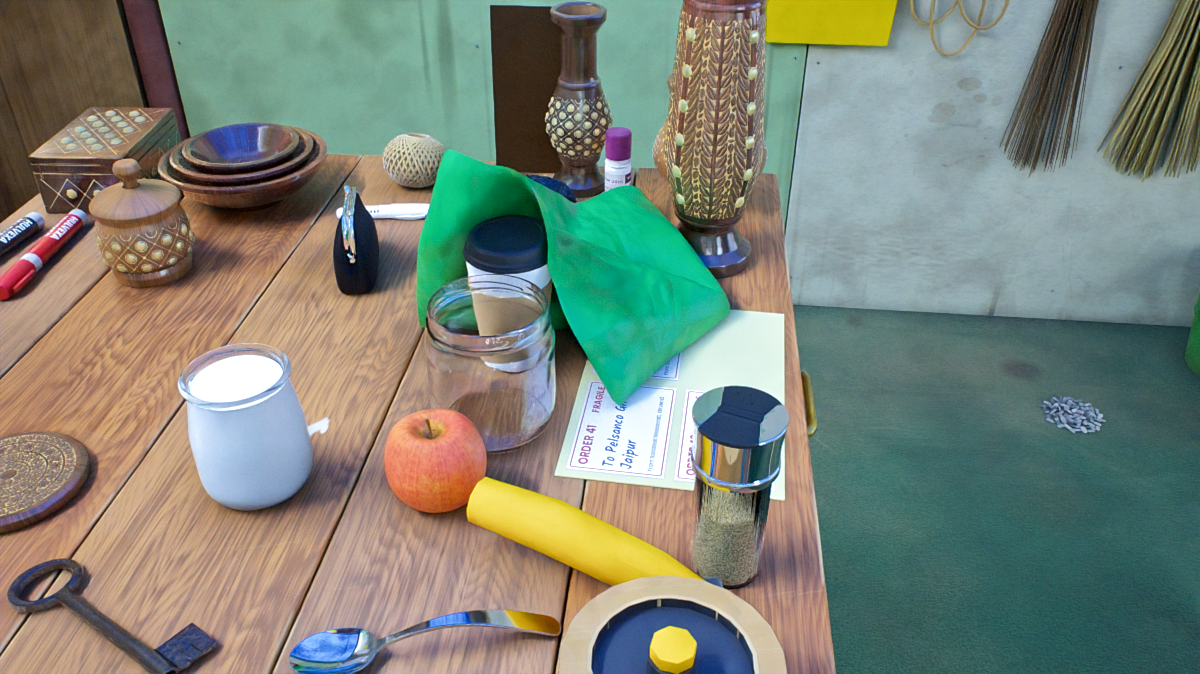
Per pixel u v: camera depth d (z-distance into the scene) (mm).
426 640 547
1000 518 1756
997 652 1517
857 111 2068
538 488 648
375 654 530
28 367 759
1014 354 2176
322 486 649
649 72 2068
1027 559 1675
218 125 2240
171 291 852
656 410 713
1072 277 2227
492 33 975
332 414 712
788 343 787
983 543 1706
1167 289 2218
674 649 460
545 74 994
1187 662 1502
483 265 694
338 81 2151
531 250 693
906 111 2057
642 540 609
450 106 2156
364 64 2124
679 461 667
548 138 1030
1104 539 1714
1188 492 1812
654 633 468
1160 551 1691
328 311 825
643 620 497
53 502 624
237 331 801
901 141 2093
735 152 805
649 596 502
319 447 682
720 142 798
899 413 2003
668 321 756
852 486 1825
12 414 712
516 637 548
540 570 589
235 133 1009
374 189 1018
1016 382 2091
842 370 2126
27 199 2403
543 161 1044
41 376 750
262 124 1012
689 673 460
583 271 737
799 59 2020
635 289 763
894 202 2172
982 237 2196
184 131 2260
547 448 681
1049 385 2082
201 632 543
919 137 2085
